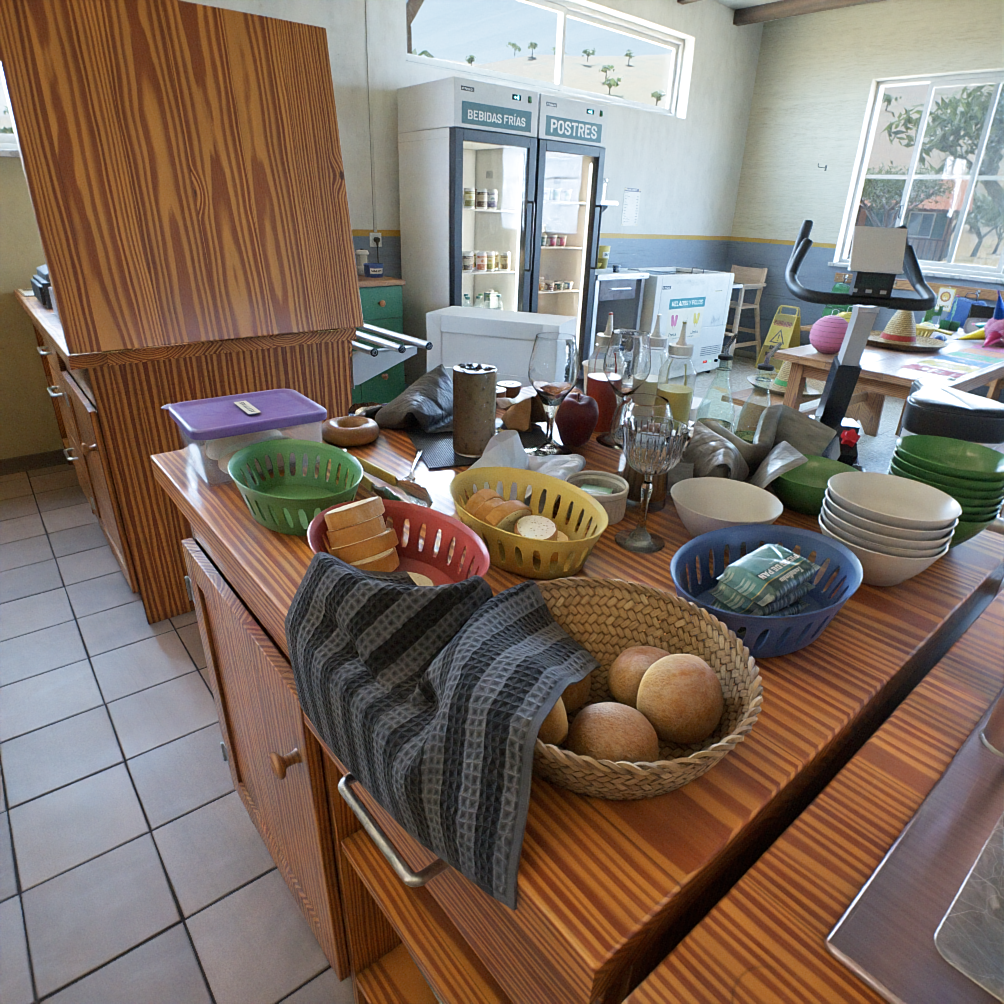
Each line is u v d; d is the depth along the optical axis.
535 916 0.387
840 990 0.340
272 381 2.077
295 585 0.697
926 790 0.467
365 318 3.680
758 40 5.639
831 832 0.433
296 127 1.890
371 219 3.954
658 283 4.893
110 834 1.387
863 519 0.688
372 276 3.787
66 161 1.555
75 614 2.129
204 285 1.814
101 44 1.551
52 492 3.006
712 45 5.296
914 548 0.679
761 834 0.480
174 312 1.778
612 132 4.937
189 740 1.647
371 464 0.968
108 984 1.110
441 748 0.455
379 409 1.226
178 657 1.948
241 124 1.793
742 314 6.489
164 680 1.851
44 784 1.496
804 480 0.973
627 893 0.390
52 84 1.506
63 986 1.102
